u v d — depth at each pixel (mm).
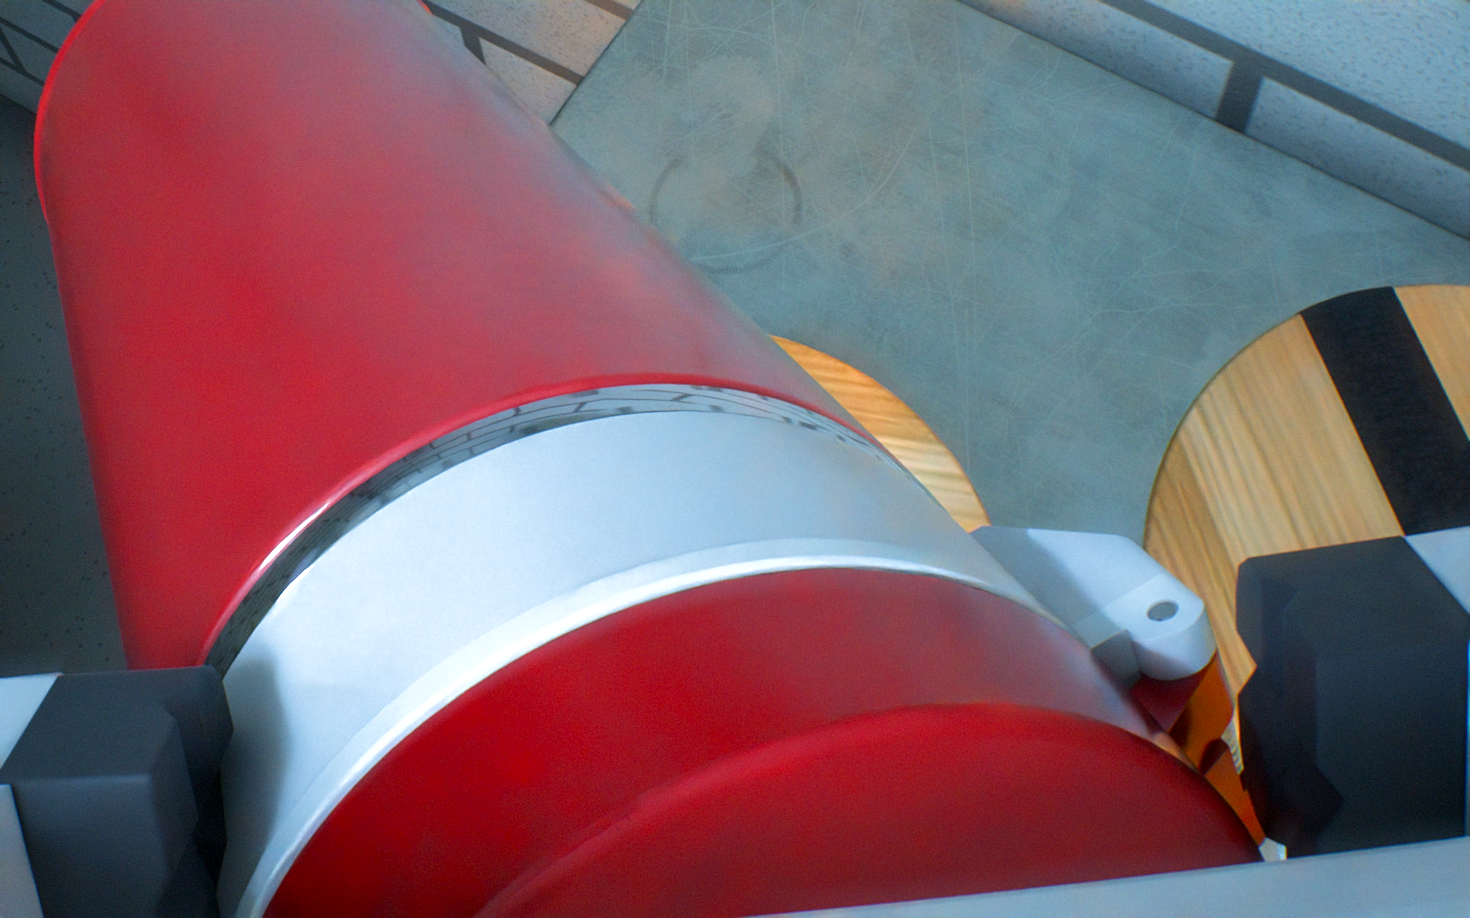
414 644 120
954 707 104
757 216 712
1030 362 673
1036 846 108
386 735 114
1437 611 107
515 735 108
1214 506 545
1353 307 565
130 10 282
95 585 1461
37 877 114
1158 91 732
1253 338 665
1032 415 664
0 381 1551
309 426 149
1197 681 124
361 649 123
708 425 136
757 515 123
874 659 108
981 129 717
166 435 170
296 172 195
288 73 226
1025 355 674
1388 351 558
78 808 112
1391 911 67
